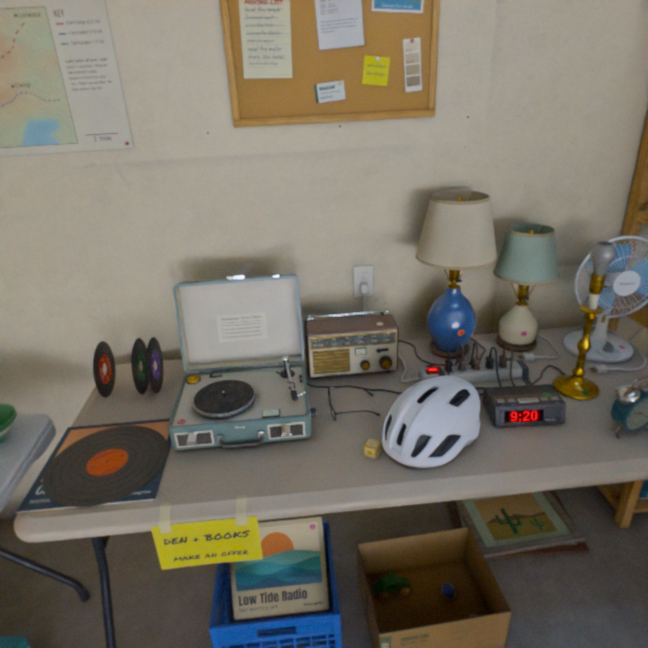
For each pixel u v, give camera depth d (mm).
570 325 1918
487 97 1536
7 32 1350
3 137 1462
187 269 1689
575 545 1822
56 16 1346
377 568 1756
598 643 1519
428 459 1174
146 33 1385
